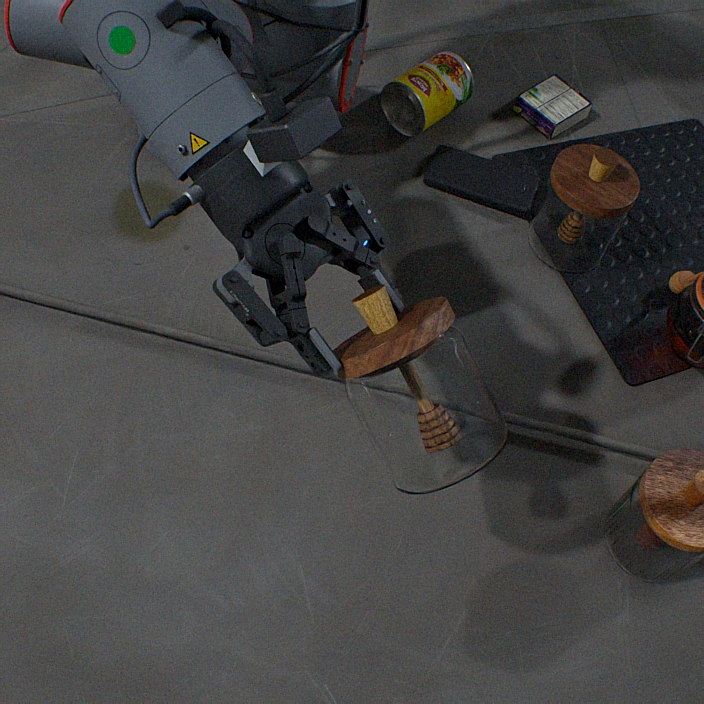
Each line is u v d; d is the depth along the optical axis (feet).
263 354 2.740
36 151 3.211
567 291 3.110
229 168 1.746
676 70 3.968
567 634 2.405
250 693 2.224
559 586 2.483
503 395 2.830
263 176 1.761
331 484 2.586
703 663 2.394
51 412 2.611
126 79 1.703
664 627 2.444
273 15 2.678
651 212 3.372
